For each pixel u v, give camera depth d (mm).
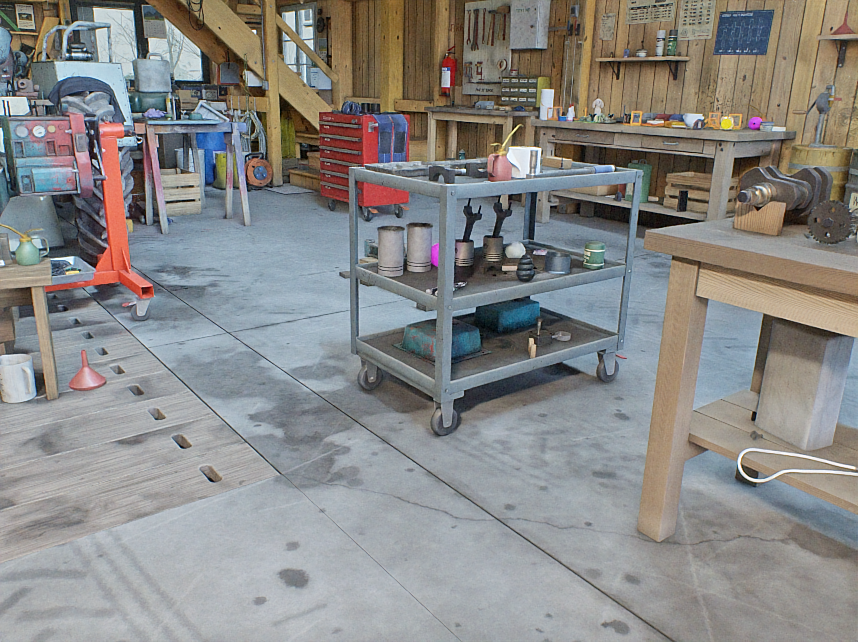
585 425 2527
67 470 2169
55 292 3958
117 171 3586
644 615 1620
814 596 1693
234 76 8371
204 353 3118
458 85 7869
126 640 1516
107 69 5261
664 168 5993
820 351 1689
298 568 1752
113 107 4266
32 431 2403
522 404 2683
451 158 7702
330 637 1536
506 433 2456
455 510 2005
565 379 2921
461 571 1754
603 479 2180
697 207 5235
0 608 1600
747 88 5322
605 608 1639
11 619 1568
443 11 7733
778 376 1800
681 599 1674
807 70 4966
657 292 4202
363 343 2675
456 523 1946
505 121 6678
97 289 4027
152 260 4696
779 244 1587
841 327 1431
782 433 1808
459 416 2575
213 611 1605
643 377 2958
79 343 3207
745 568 1787
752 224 1724
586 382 2896
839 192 4625
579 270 2707
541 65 6872
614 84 6249
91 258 4386
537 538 1888
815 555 1843
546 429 2491
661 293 4184
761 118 5154
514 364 2502
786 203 1674
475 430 2473
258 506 2004
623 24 6075
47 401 2627
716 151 4850
